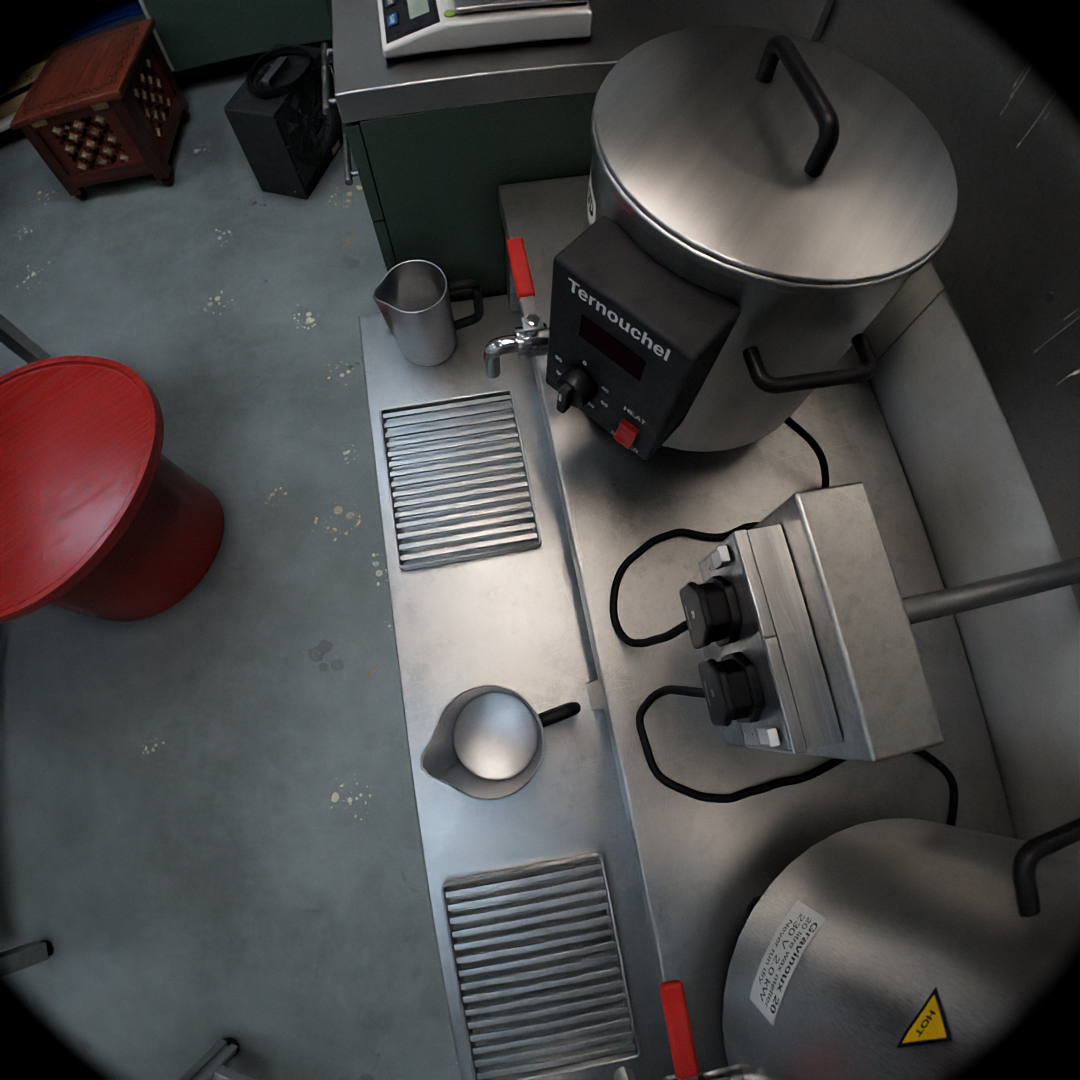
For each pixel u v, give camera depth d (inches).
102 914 45.69
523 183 31.03
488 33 24.54
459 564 34.36
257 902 46.55
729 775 22.78
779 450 26.73
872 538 14.43
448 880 29.42
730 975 18.63
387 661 52.42
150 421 39.37
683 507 25.89
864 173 14.98
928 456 24.99
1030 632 20.70
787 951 16.19
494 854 30.03
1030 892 10.28
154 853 47.38
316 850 47.89
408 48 24.55
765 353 17.59
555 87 26.22
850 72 16.58
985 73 16.87
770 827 22.23
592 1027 26.97
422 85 24.99
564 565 34.41
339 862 47.66
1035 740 20.89
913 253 14.61
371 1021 44.10
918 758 22.95
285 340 61.65
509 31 24.61
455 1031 27.50
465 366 38.06
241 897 46.62
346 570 54.71
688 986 20.58
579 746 31.61
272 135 58.64
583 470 26.33
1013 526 20.89
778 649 14.70
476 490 34.80
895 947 12.73
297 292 63.41
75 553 37.01
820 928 15.65
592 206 17.77
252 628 53.07
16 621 52.79
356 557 55.07
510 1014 27.69
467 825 30.42
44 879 46.25
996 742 23.05
